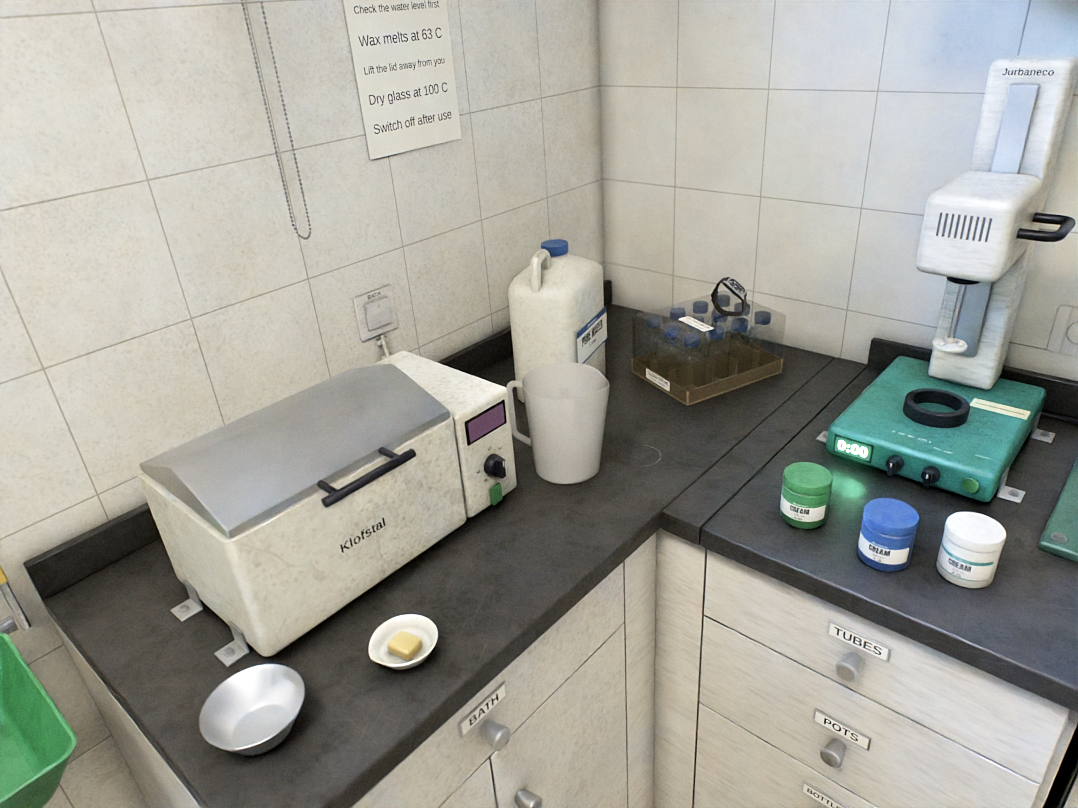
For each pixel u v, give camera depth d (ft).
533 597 3.160
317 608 3.005
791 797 3.934
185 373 3.641
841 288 4.773
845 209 4.557
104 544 3.490
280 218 3.791
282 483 2.809
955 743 3.103
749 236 5.055
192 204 3.445
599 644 3.666
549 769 3.632
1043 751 2.845
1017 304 3.888
